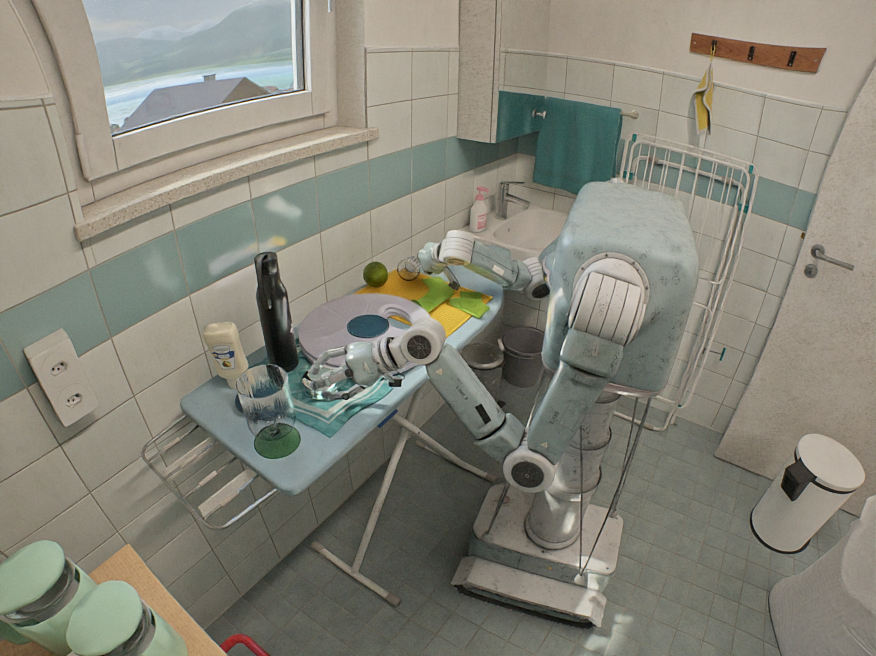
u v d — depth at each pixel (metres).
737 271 1.711
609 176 1.798
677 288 0.696
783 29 1.222
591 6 1.556
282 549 1.521
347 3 1.072
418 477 1.877
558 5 1.626
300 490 0.778
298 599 1.402
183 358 0.985
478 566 1.404
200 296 0.978
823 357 1.437
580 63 1.703
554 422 0.752
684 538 1.579
